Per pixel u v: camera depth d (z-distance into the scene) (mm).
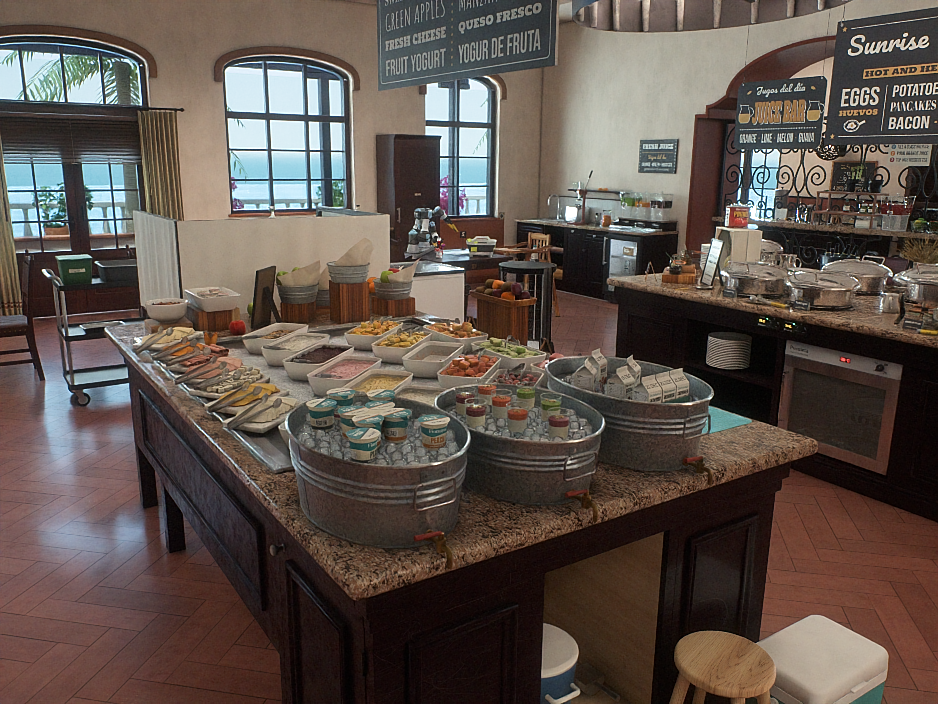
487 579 1788
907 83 4368
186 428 2857
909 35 4328
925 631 2978
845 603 3162
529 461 1829
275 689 2611
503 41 2403
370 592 1546
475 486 1938
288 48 9127
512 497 1880
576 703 2381
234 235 4097
